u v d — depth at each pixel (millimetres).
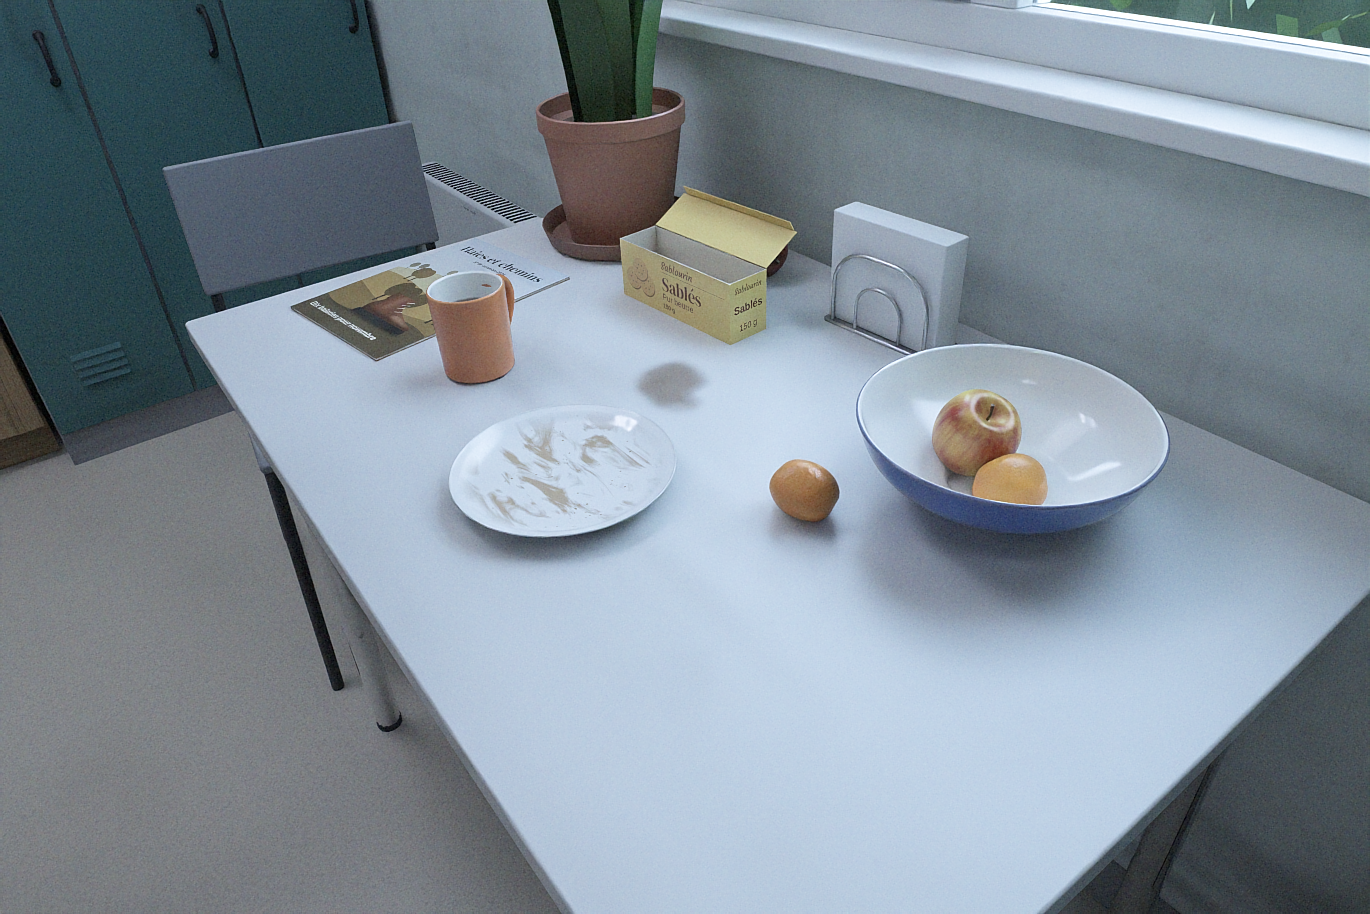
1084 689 607
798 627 667
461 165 2095
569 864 523
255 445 1428
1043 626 655
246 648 1702
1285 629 640
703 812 546
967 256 1026
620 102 1179
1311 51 743
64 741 1538
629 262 1106
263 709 1580
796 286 1137
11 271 1963
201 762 1493
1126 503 661
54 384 2111
